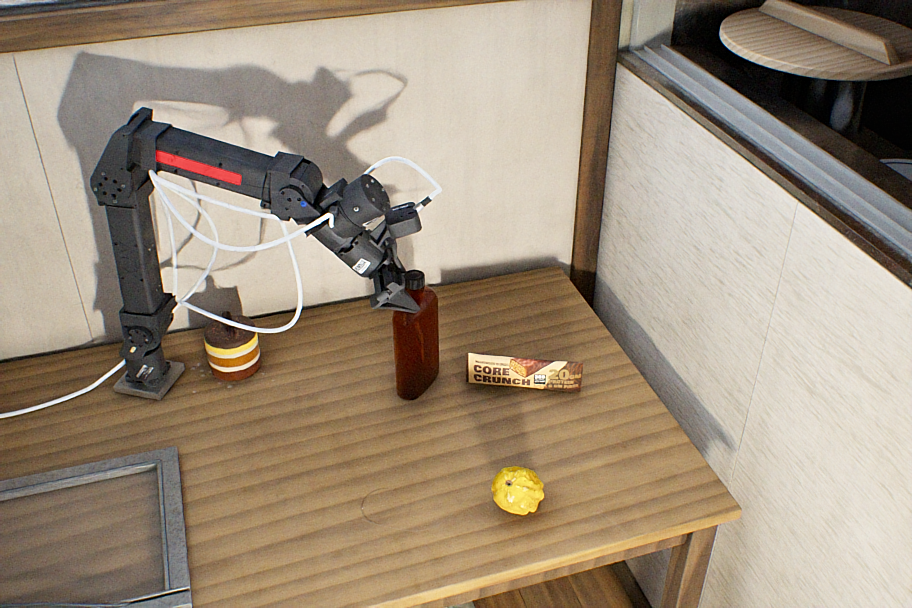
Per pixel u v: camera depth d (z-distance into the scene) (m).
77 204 1.435
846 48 1.431
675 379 1.578
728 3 1.594
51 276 1.488
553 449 1.362
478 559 1.192
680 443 1.372
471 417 1.421
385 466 1.333
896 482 1.071
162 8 1.298
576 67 1.574
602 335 1.596
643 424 1.407
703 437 1.516
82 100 1.350
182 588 1.138
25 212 1.416
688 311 1.492
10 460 1.340
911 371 1.016
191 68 1.374
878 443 1.091
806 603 1.300
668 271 1.534
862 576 1.164
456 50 1.490
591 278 1.831
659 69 1.496
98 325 1.564
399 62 1.471
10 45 1.261
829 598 1.243
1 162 1.362
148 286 1.353
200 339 1.586
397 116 1.522
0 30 1.246
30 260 1.461
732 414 1.412
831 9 1.602
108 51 1.323
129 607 1.114
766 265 1.255
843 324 1.117
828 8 1.606
